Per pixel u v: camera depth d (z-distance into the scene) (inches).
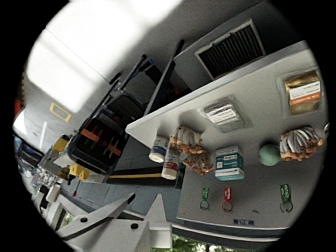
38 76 66.08
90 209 47.71
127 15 36.64
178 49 35.16
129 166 47.04
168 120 15.66
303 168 14.59
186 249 244.35
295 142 11.57
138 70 41.29
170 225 4.82
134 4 33.98
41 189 107.55
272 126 12.69
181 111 14.00
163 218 5.54
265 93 10.19
